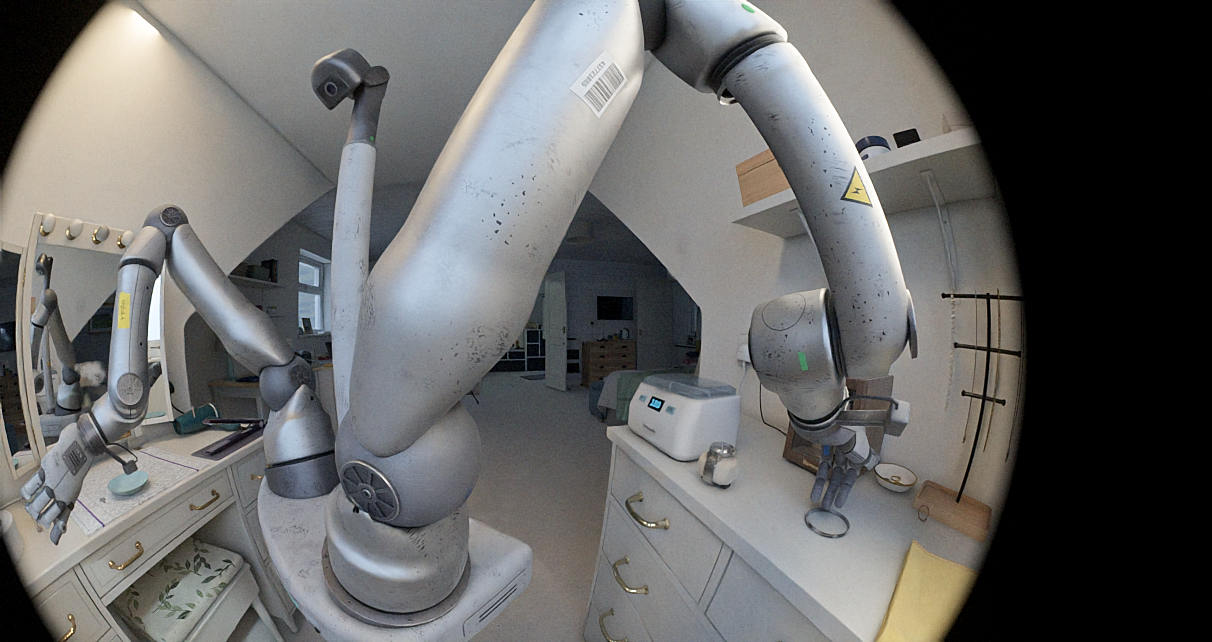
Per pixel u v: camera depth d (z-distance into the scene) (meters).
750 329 0.181
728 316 0.726
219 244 0.906
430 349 0.138
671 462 0.447
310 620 0.208
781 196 0.333
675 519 0.385
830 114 0.063
